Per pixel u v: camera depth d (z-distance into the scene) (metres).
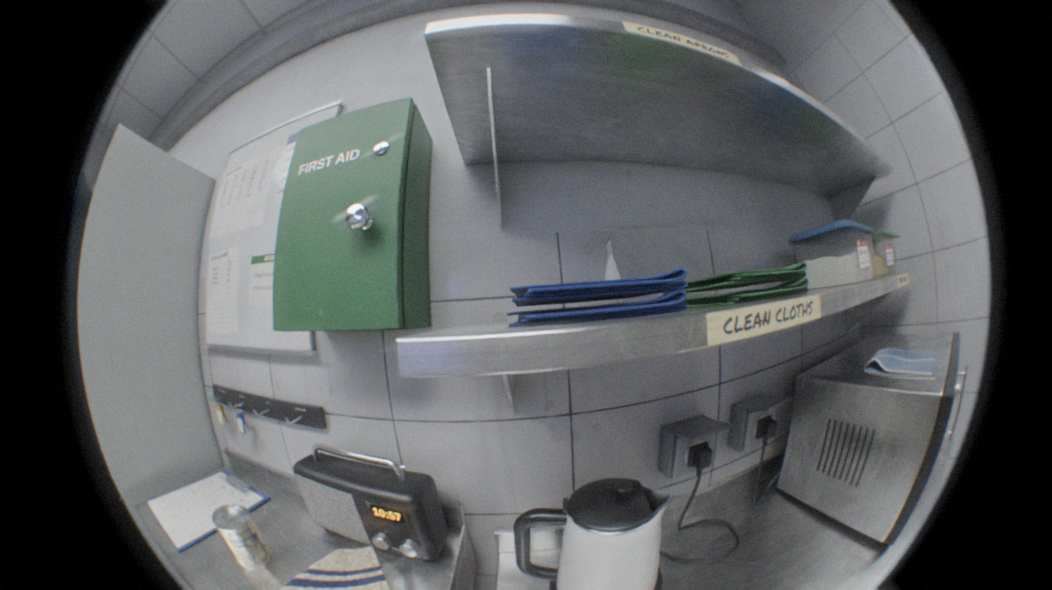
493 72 0.254
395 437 0.410
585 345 0.161
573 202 0.466
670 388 0.440
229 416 0.380
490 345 0.158
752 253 0.476
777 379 0.450
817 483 0.242
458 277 0.444
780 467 0.413
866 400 0.192
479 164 0.466
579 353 0.160
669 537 0.351
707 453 0.342
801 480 0.287
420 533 0.271
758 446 0.432
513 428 0.423
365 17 0.472
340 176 0.318
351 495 0.277
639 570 0.208
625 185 0.474
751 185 0.495
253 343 0.393
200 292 0.407
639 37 0.197
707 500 0.402
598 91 0.291
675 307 0.228
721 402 0.440
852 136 0.226
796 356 0.458
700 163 0.461
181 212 0.320
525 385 0.431
